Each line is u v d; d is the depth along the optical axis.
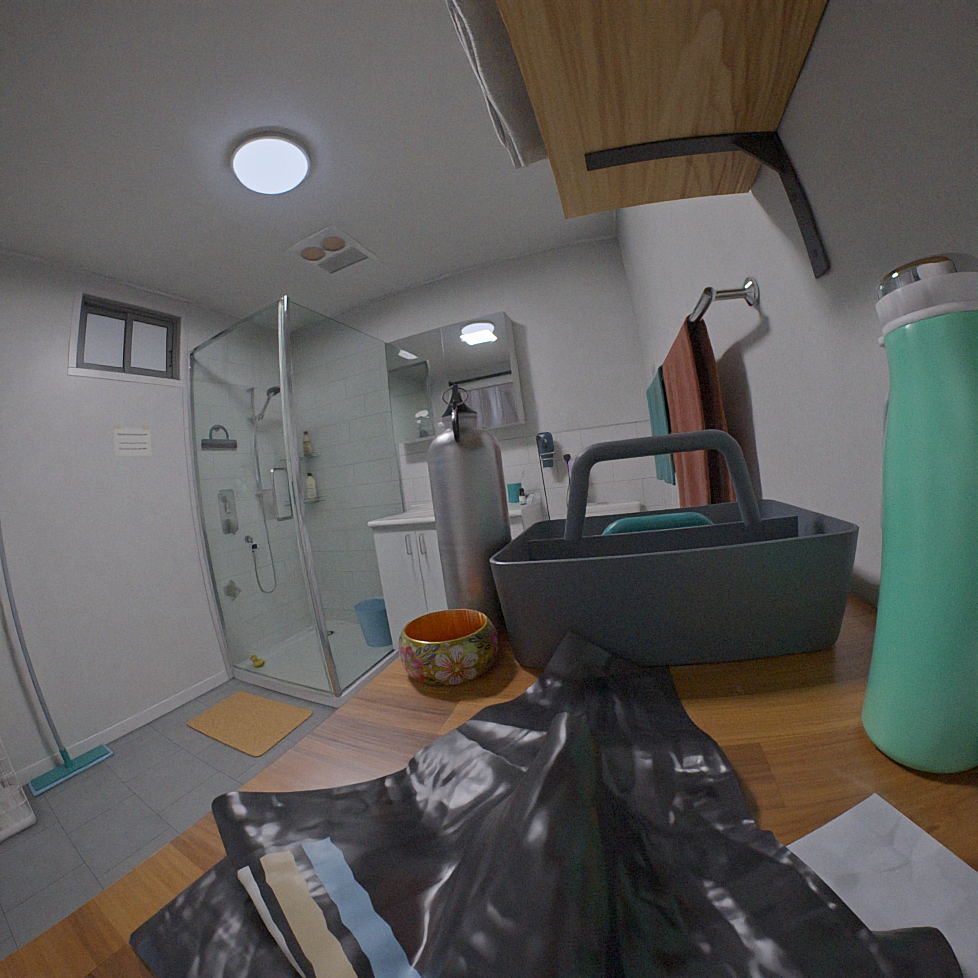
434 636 0.324
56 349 1.094
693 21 0.142
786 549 0.202
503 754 0.167
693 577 0.224
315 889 0.080
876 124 0.124
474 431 0.350
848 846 0.073
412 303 2.285
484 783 0.153
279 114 0.834
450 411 0.356
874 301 0.197
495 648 0.281
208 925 0.068
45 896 0.338
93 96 0.479
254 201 1.208
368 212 1.474
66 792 0.735
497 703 0.233
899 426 0.108
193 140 0.806
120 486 1.414
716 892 0.074
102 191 0.820
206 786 0.975
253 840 0.095
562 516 2.084
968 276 0.071
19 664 0.833
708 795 0.118
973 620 0.076
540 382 2.070
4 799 0.564
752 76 0.179
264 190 1.096
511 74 0.221
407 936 0.071
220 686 1.742
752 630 0.216
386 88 0.838
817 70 0.145
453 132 1.077
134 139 0.693
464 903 0.067
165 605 1.564
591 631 0.251
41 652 0.935
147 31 0.393
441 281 2.212
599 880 0.067
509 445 2.151
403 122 0.996
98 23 0.302
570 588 0.251
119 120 0.600
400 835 0.117
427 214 1.567
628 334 1.897
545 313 2.029
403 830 0.122
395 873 0.096
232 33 0.506
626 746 0.156
